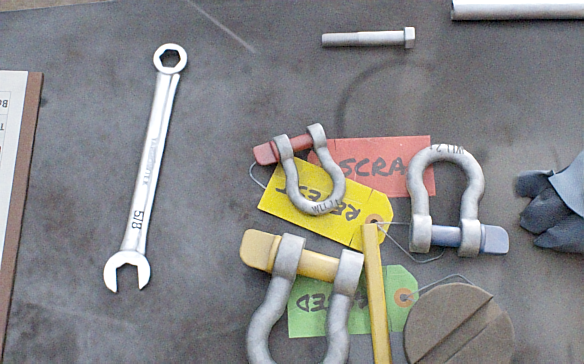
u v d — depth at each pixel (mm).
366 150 672
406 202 660
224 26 707
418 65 698
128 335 622
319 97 687
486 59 701
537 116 686
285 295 612
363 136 677
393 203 659
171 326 625
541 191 649
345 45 696
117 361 616
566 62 702
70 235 646
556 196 635
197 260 641
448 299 597
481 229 628
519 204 661
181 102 683
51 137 671
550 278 642
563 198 633
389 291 636
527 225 647
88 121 676
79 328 623
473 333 605
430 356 604
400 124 681
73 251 642
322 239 649
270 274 639
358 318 629
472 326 607
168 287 634
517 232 653
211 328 624
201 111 681
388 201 658
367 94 689
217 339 622
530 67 700
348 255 613
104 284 634
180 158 668
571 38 709
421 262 641
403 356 621
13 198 650
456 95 690
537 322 631
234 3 714
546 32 711
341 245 647
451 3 710
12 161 659
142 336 622
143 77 690
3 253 636
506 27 712
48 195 656
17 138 665
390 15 713
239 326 625
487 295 595
